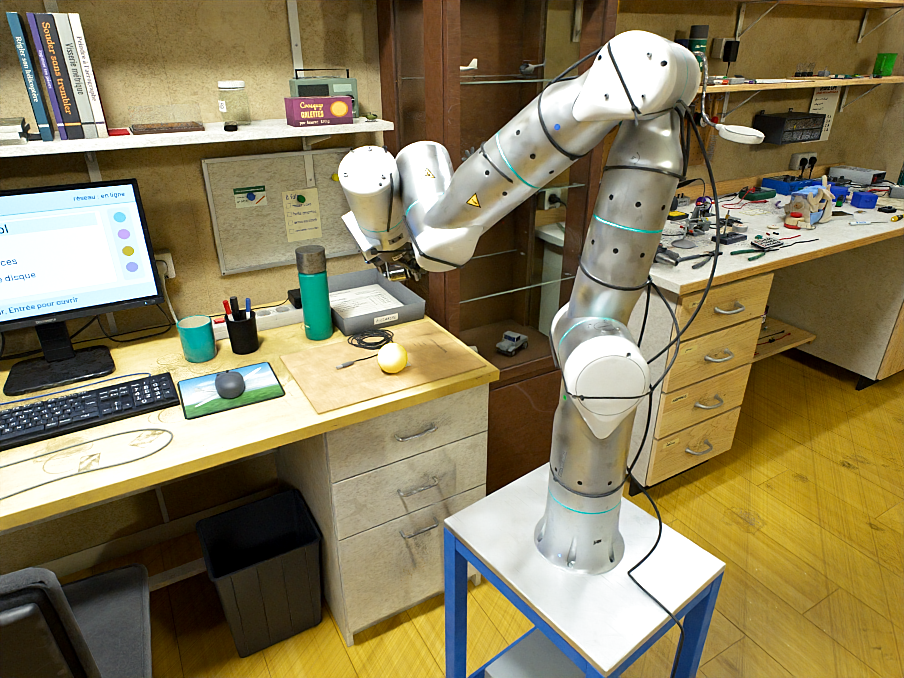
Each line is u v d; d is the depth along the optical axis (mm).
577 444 915
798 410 2626
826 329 2830
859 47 2792
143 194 1535
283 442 1197
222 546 1626
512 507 1148
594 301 902
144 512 1870
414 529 1518
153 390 1299
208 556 1542
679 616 968
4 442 1141
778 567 1834
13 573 688
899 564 1843
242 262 1718
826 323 2823
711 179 788
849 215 2271
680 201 2450
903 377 2887
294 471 1706
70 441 1166
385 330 1609
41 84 1349
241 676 1519
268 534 1688
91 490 1038
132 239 1388
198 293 1699
